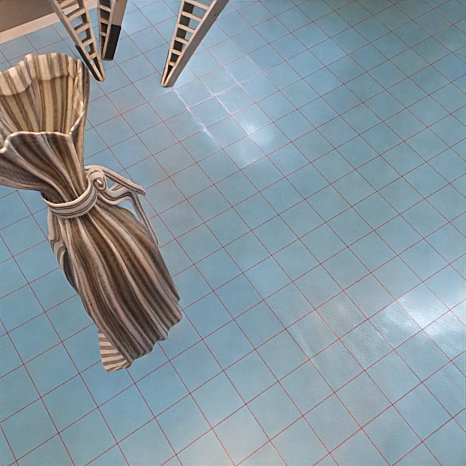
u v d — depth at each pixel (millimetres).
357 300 892
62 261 467
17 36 1169
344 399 816
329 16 1217
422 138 1057
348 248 938
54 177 399
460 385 831
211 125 1065
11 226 947
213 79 1123
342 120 1076
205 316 873
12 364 833
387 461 777
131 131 1053
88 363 834
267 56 1156
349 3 1237
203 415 801
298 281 906
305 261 925
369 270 919
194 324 867
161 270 559
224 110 1084
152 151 1031
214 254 928
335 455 779
